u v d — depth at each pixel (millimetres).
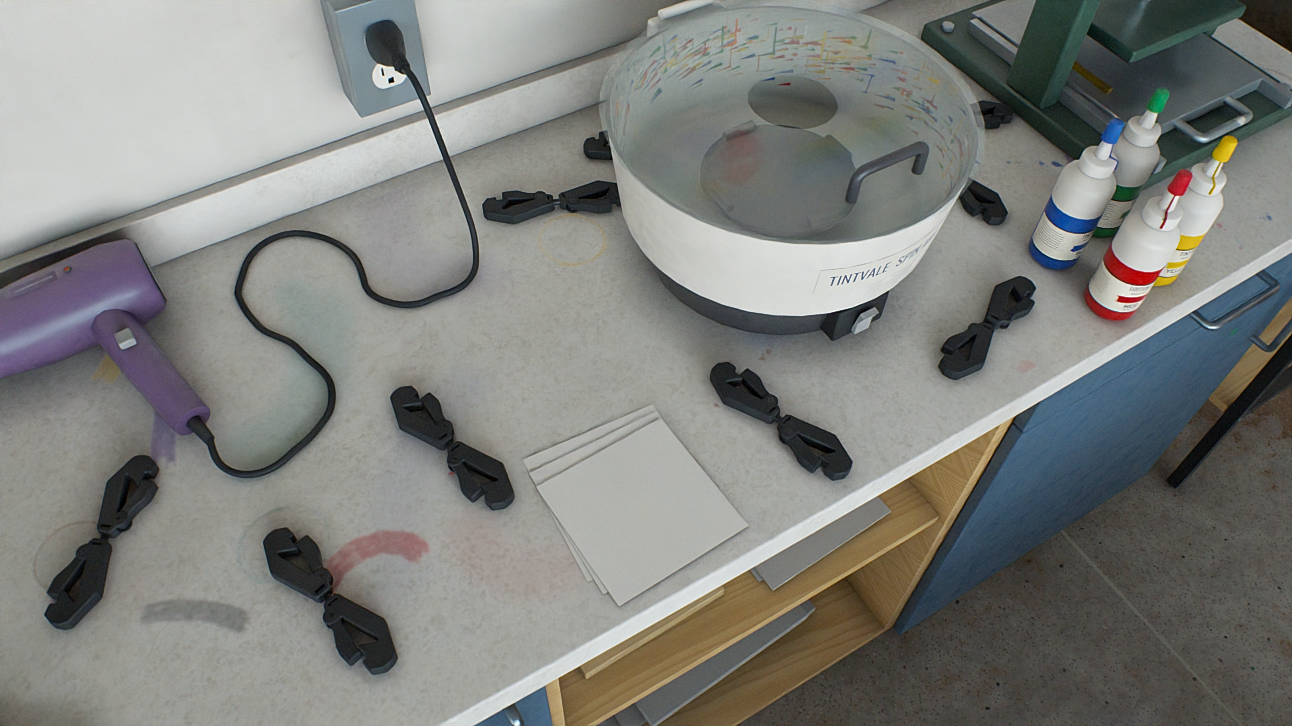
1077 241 942
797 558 1229
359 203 1017
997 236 1008
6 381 869
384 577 763
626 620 747
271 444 835
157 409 825
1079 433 1243
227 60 865
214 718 693
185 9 812
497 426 852
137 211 921
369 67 893
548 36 1038
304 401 863
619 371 891
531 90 1057
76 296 836
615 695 1127
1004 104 1122
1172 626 1696
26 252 886
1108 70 1117
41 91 794
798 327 899
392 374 884
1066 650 1667
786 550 1235
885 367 900
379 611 746
